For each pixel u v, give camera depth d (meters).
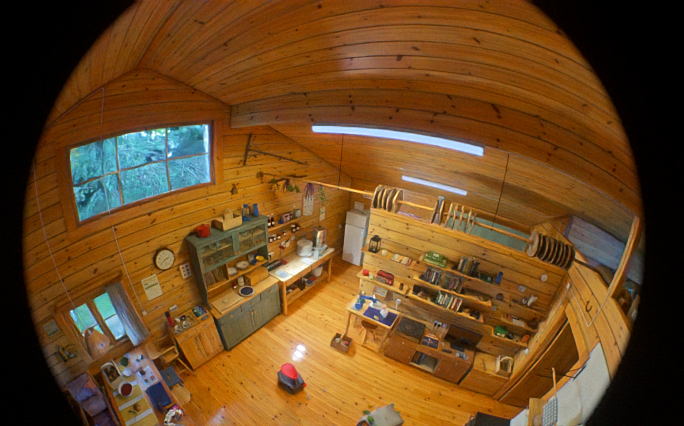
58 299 1.056
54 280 1.014
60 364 0.886
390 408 2.222
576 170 0.882
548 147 0.984
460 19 0.569
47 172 0.755
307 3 0.730
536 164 1.535
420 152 2.674
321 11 0.792
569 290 1.644
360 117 1.736
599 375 0.553
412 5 0.601
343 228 6.497
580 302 1.320
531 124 1.007
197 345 2.759
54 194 0.915
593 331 0.911
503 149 1.227
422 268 3.122
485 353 2.863
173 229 2.467
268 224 3.817
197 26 0.869
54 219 0.971
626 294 0.714
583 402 0.567
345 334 3.734
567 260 1.355
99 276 1.621
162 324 2.543
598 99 0.371
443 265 2.703
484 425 1.503
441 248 2.871
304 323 4.143
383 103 1.585
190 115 2.119
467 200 4.146
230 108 2.557
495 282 2.414
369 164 4.118
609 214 1.197
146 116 1.642
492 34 0.556
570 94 0.542
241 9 0.764
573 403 0.692
